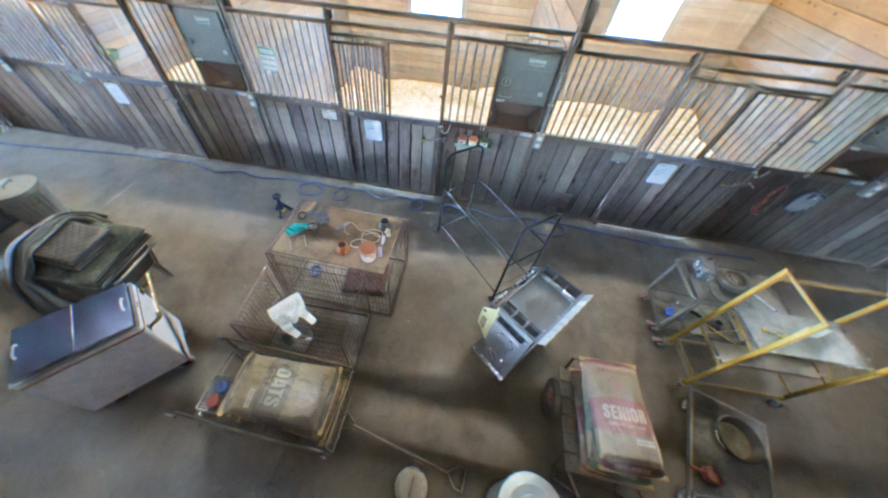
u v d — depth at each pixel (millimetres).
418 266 3814
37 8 3510
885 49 3472
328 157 4506
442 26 6060
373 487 2424
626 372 2377
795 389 3087
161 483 2373
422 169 4284
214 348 3047
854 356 2338
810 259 4233
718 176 3581
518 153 3898
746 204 3852
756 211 3850
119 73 4017
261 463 2484
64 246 2703
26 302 2830
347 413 2583
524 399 2895
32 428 2553
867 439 2829
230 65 3810
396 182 4548
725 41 5447
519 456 2605
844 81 2729
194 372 2896
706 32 5402
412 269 3781
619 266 3981
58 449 2473
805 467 2662
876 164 3318
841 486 2588
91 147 4992
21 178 3637
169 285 3467
